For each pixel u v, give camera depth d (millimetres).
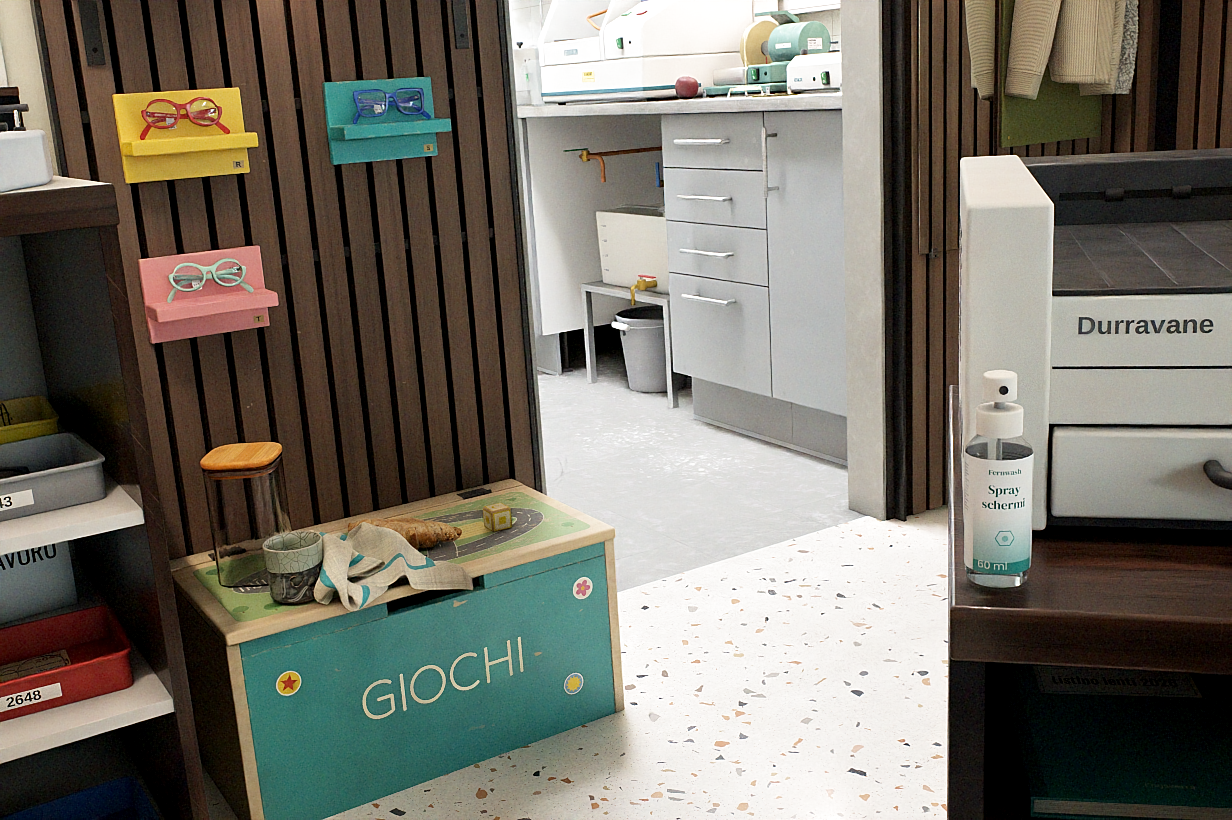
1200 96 2670
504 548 1873
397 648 1777
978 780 668
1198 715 838
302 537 1756
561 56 3877
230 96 1834
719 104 3184
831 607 2349
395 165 2000
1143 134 2798
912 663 2109
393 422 2098
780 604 2377
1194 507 688
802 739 1891
